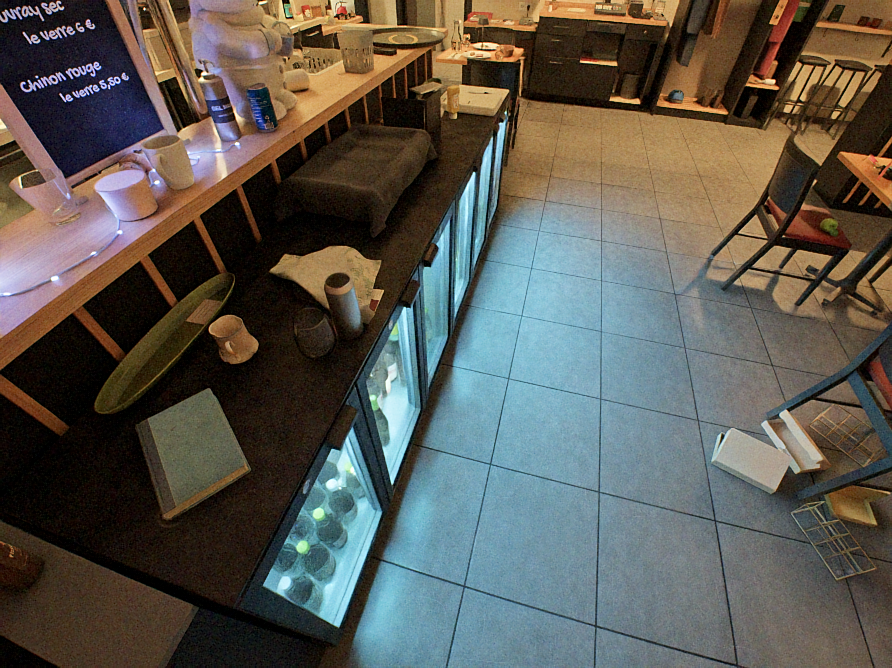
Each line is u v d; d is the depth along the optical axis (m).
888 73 2.801
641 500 1.571
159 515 0.664
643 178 3.554
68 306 0.664
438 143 1.782
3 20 0.684
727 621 1.287
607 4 4.337
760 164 3.841
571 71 4.675
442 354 1.912
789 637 1.252
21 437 0.718
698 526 1.501
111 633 0.547
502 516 1.526
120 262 0.739
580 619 1.295
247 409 0.813
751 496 1.581
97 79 0.864
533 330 2.217
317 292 1.000
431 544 1.453
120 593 0.583
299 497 0.723
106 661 0.525
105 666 0.521
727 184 3.513
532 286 2.480
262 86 1.076
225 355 0.866
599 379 1.987
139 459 0.733
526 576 1.383
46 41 0.756
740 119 4.586
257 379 0.867
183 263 1.006
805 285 2.530
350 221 1.317
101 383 0.855
